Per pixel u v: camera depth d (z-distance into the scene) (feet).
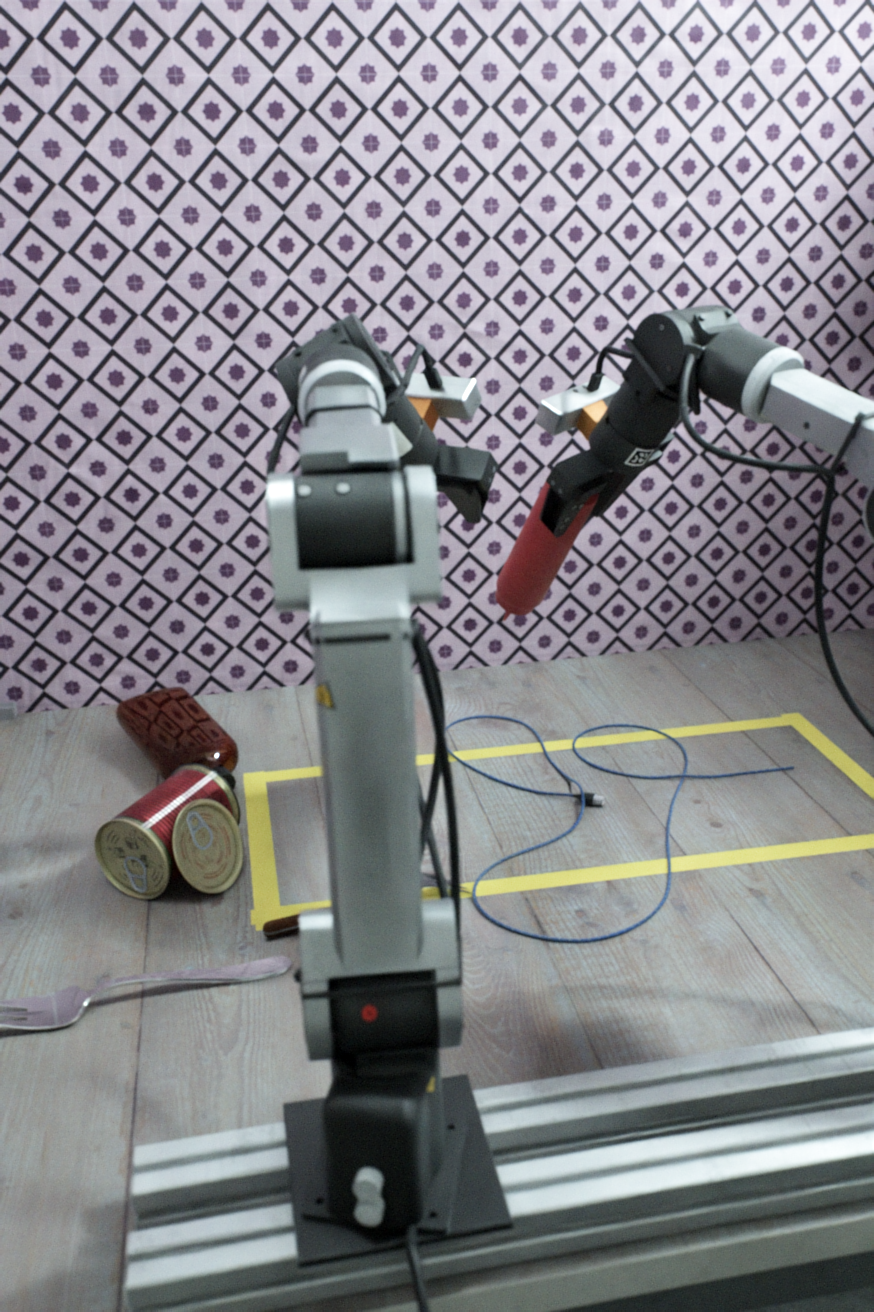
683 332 2.977
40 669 4.957
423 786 4.284
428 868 3.761
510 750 4.539
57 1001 3.176
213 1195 2.446
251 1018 3.100
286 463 4.838
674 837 3.898
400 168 4.511
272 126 4.374
